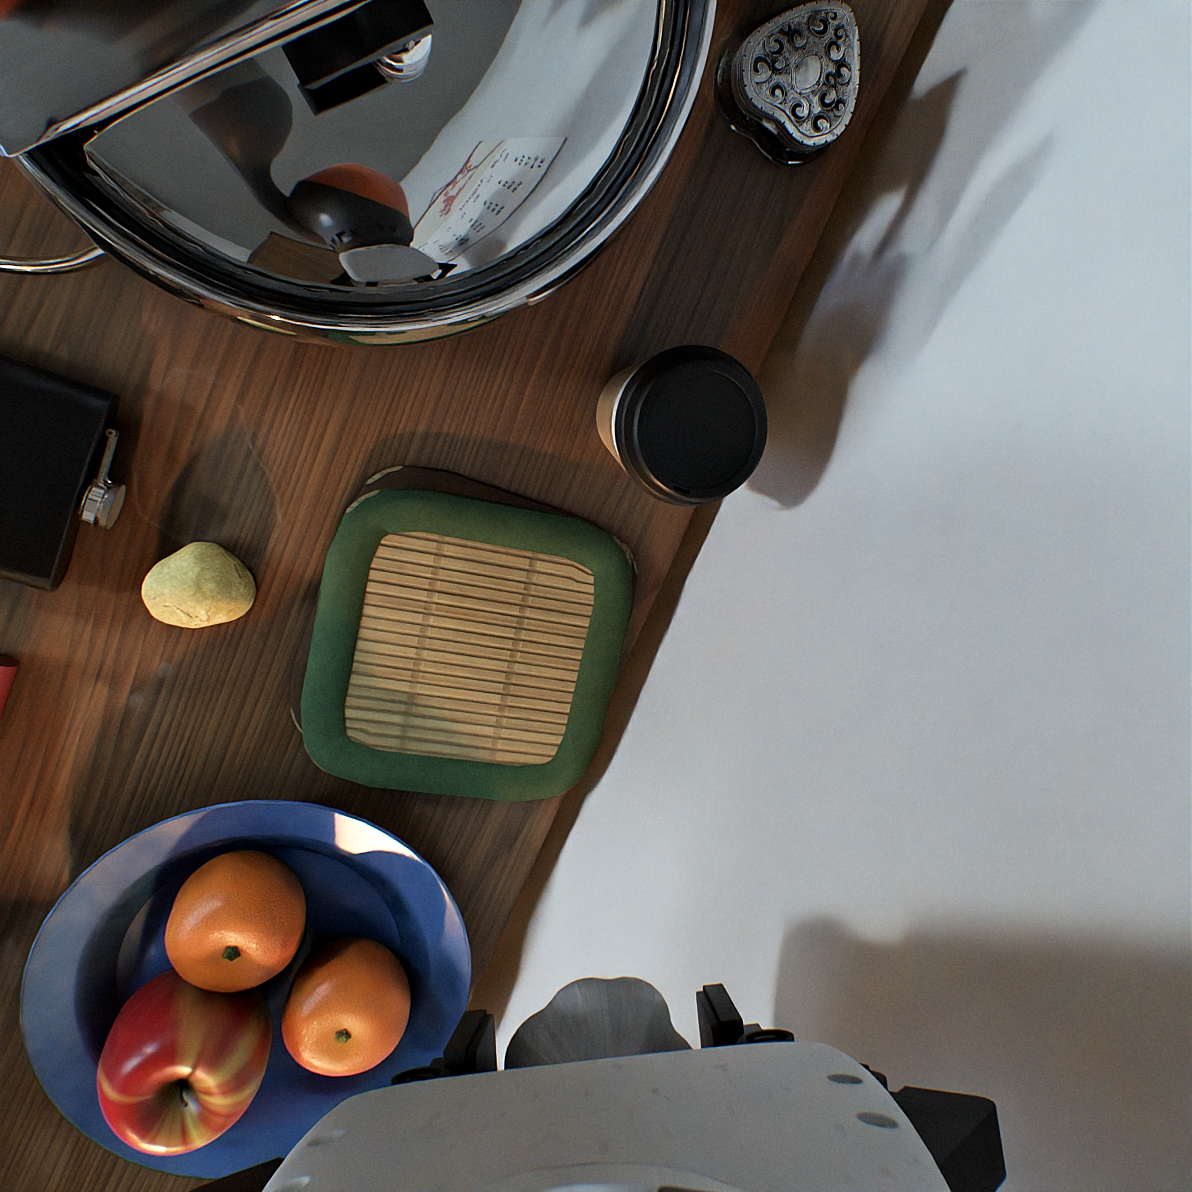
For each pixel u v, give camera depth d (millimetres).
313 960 475
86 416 404
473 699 487
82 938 449
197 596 428
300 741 479
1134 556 248
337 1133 150
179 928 431
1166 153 296
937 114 456
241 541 451
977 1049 234
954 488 330
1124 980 206
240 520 449
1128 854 217
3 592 431
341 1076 508
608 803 503
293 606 464
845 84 448
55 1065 455
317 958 474
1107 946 213
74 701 448
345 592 459
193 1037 428
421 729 483
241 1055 437
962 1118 171
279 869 459
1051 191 345
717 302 484
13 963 467
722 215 475
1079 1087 207
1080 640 253
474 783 496
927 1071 245
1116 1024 204
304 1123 498
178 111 269
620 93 301
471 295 311
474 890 520
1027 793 250
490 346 461
